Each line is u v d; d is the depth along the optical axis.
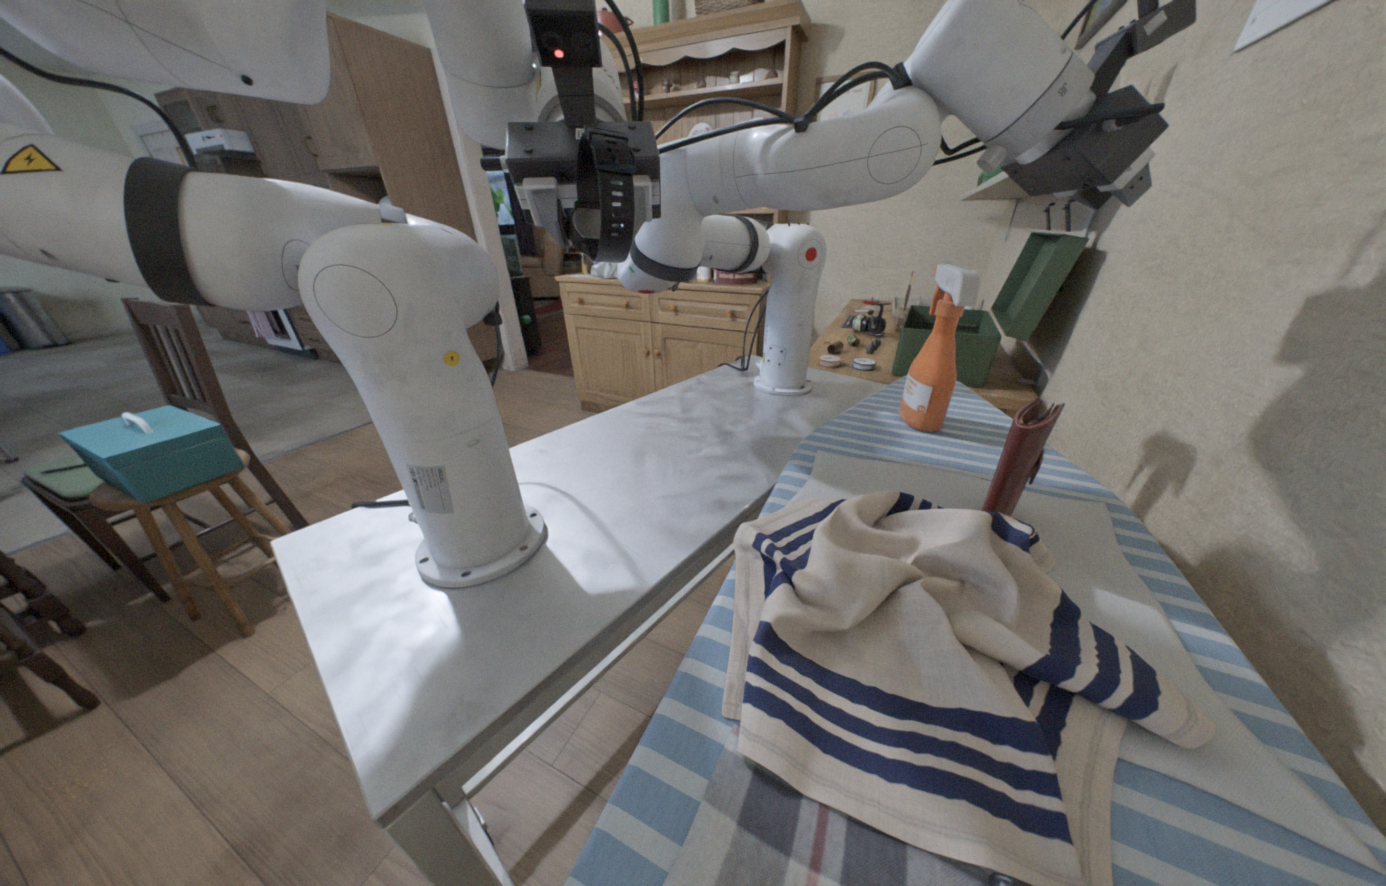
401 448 0.336
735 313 2.025
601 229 0.239
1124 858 0.195
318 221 0.322
